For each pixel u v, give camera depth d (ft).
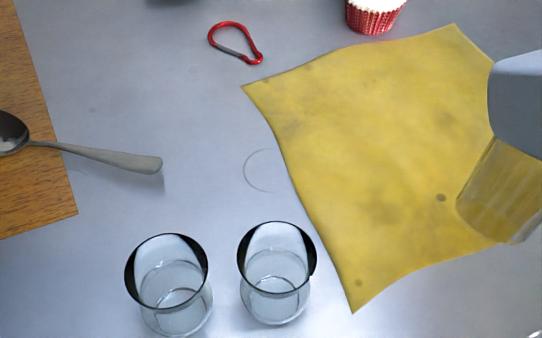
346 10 1.998
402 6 1.929
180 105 1.802
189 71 1.892
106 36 1.980
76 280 1.447
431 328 1.389
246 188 1.619
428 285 1.454
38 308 1.405
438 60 1.936
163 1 2.097
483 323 1.401
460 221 1.565
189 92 1.836
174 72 1.887
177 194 1.603
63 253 1.491
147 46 1.957
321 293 1.435
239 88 1.851
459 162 1.684
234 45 1.970
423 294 1.440
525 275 1.478
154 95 1.825
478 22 2.054
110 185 1.617
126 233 1.527
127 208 1.573
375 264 1.482
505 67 0.813
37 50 1.930
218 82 1.865
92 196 1.595
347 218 1.563
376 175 1.651
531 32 2.023
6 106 1.778
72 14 2.041
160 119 1.766
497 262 1.497
